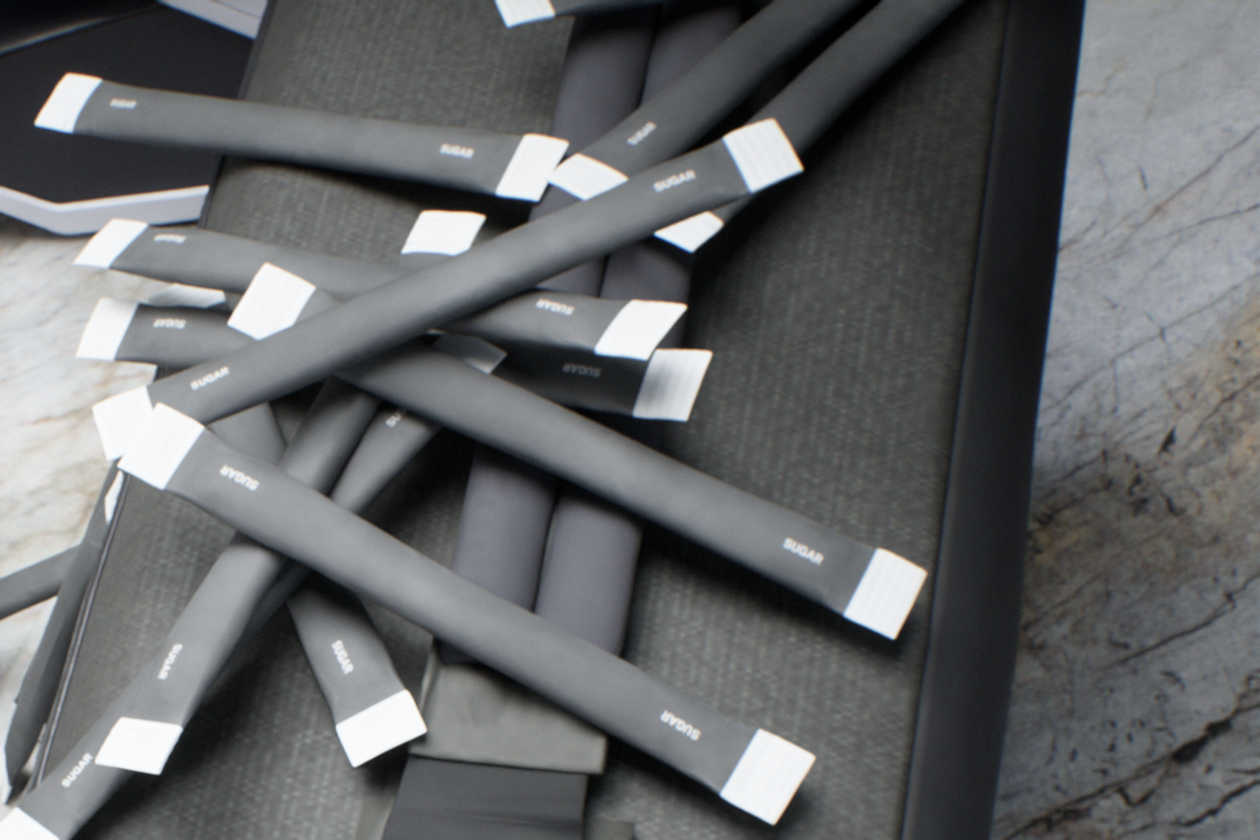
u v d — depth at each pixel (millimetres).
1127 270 714
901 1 524
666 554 477
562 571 465
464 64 543
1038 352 510
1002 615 477
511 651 451
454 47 546
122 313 517
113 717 469
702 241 489
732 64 507
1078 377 700
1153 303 708
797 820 451
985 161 516
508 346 478
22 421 741
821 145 519
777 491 482
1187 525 673
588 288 495
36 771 494
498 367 477
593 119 513
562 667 450
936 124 520
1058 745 647
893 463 483
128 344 512
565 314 459
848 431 487
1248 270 709
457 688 458
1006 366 498
